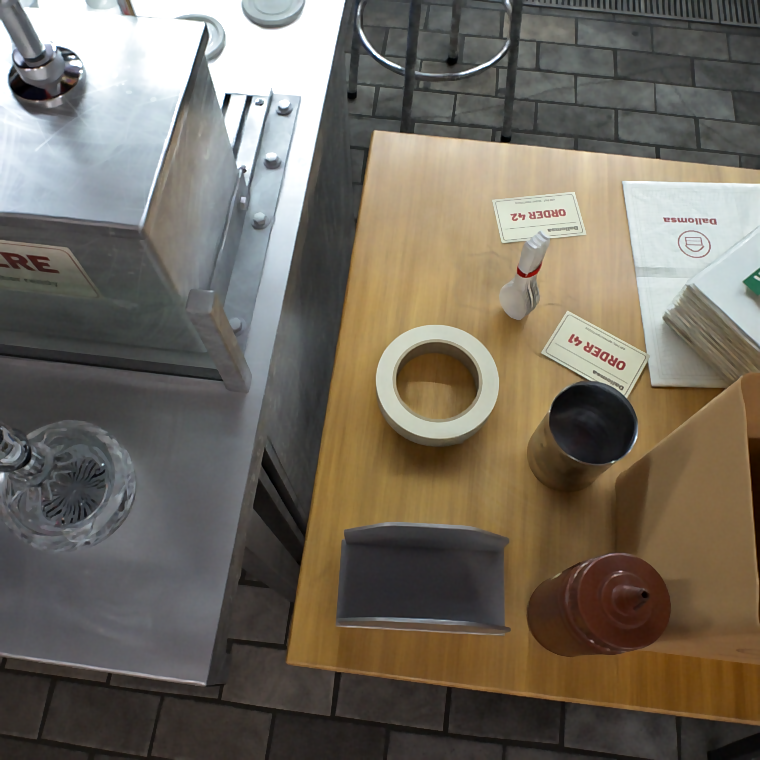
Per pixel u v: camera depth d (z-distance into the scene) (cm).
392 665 56.3
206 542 51.2
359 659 56.4
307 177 63.9
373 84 180.3
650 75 181.4
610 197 73.9
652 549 51.4
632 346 66.9
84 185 40.6
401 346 64.4
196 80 46.4
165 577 50.2
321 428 106.2
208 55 69.1
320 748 121.4
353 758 120.8
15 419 54.8
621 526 59.0
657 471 52.3
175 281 47.0
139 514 51.9
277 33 70.8
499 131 174.2
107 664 47.9
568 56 183.8
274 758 120.8
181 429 54.5
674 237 71.9
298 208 62.5
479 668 56.2
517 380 65.8
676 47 185.3
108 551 50.9
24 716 123.1
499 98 178.6
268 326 58.0
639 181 74.6
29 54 41.1
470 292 69.5
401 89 179.6
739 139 173.5
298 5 71.5
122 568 50.4
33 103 42.5
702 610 41.9
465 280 70.0
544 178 74.9
